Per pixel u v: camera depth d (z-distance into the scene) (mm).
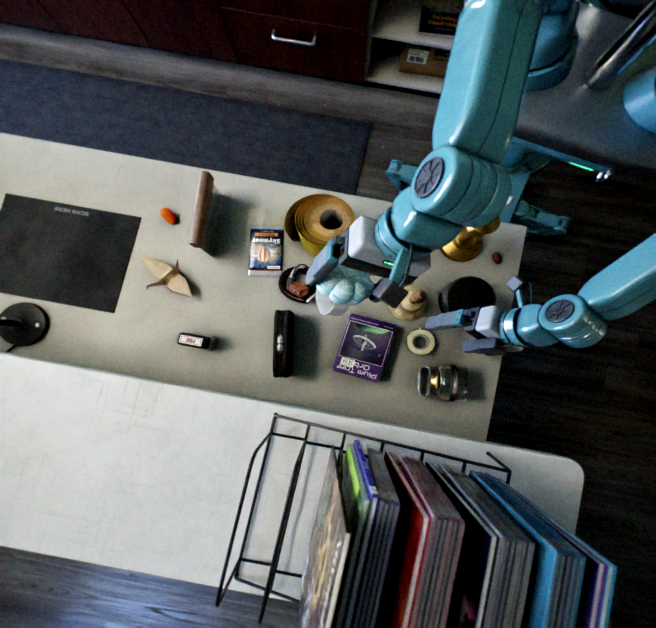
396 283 413
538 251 1806
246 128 1855
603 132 809
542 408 1739
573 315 578
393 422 852
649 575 1673
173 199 899
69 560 1676
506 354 1761
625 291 551
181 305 875
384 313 874
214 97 1869
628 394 1745
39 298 874
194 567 625
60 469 639
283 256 886
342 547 333
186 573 624
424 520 365
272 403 652
